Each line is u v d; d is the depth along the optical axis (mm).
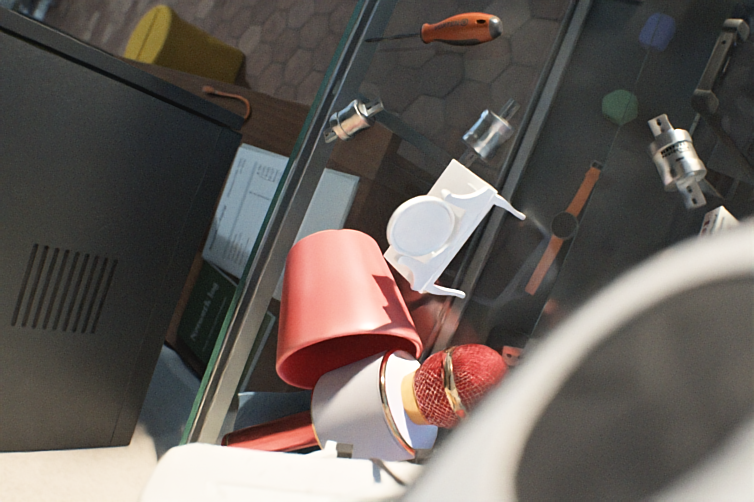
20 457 507
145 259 561
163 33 1959
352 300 359
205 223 605
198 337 894
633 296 58
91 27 3559
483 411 65
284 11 2185
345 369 376
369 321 350
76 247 496
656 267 60
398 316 369
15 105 407
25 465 500
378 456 349
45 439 532
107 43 3285
